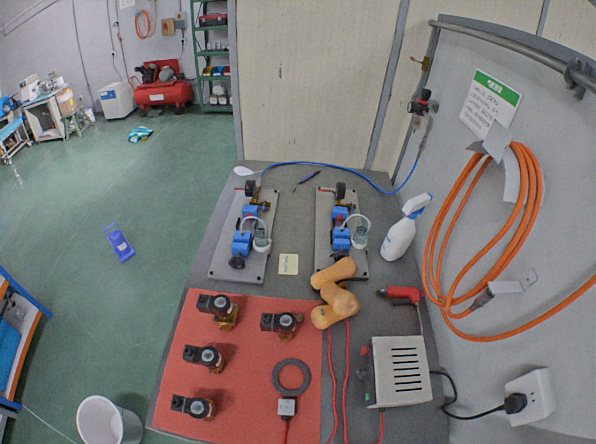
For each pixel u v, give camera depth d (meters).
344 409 0.464
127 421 0.761
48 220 1.742
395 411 0.462
